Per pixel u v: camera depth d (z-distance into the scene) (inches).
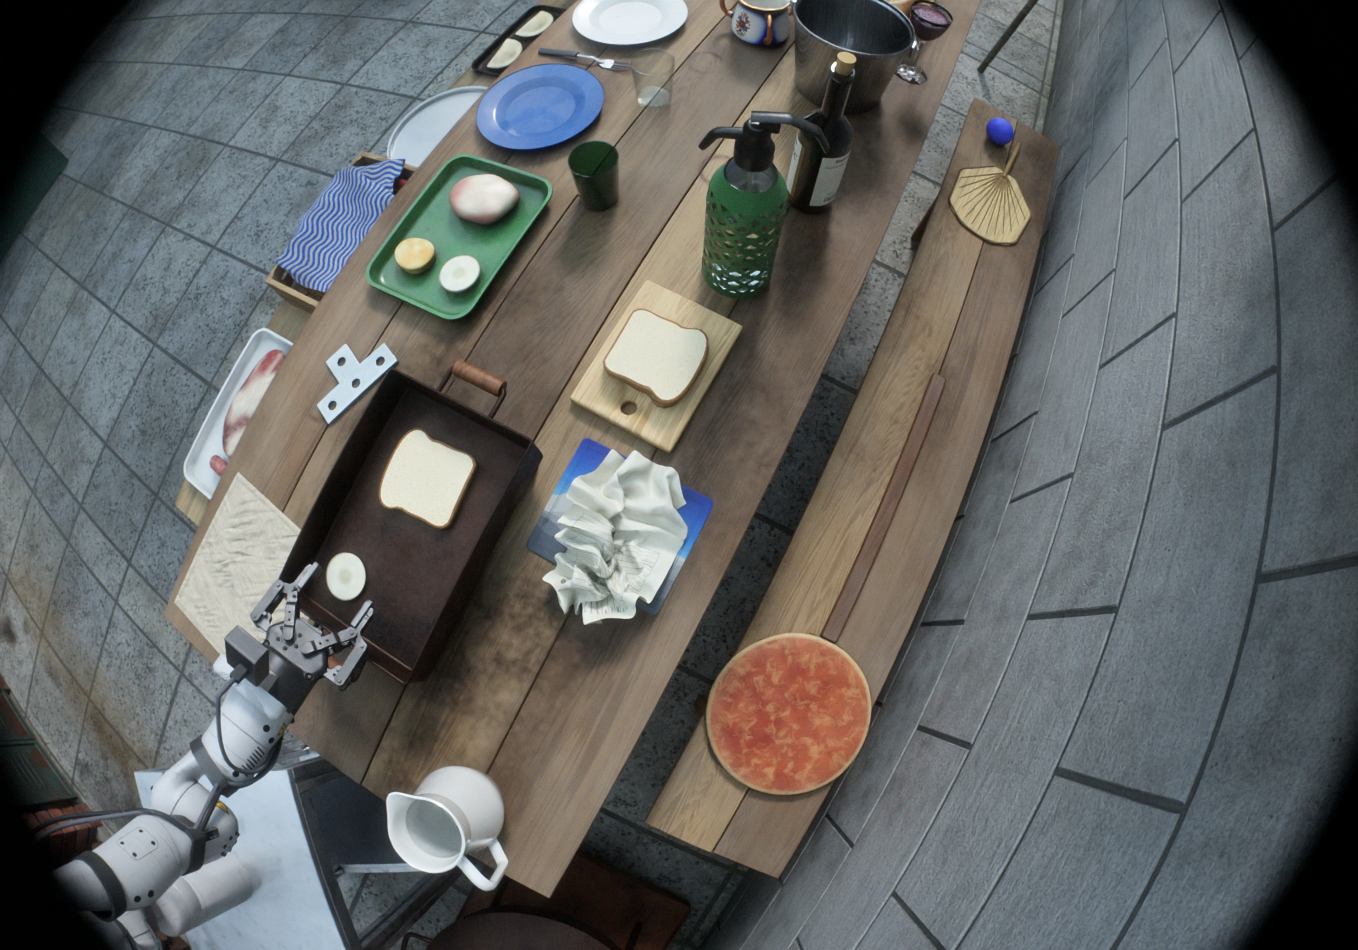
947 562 49.27
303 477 33.22
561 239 36.15
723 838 39.69
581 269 35.69
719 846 39.56
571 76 38.44
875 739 44.77
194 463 44.99
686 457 33.34
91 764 54.83
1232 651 14.83
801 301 35.20
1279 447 15.58
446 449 31.19
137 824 14.76
